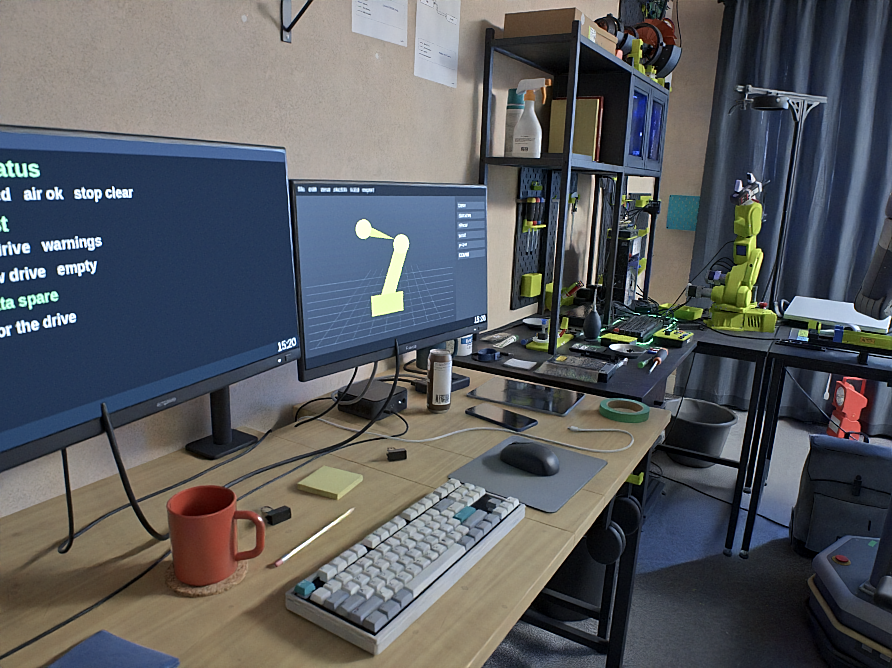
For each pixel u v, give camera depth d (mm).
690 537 2314
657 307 2583
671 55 2525
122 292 691
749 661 1691
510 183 2127
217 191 810
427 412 1376
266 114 1199
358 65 1397
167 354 754
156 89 999
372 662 653
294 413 1384
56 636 662
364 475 1073
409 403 1427
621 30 2345
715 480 2781
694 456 2760
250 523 909
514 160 1825
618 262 2517
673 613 1888
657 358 1798
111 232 673
